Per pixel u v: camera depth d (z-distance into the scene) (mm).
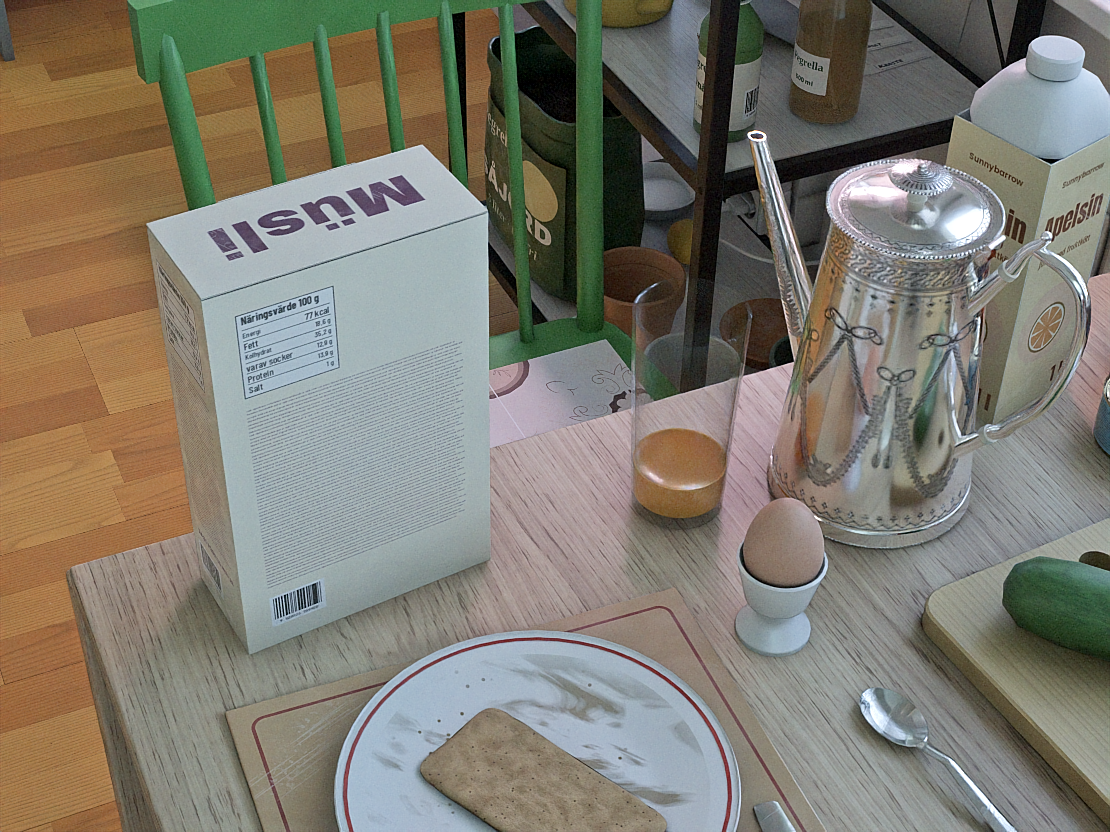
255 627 966
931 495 1032
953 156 1068
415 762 905
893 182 950
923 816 901
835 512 1041
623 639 985
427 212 879
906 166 956
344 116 2843
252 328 848
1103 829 897
